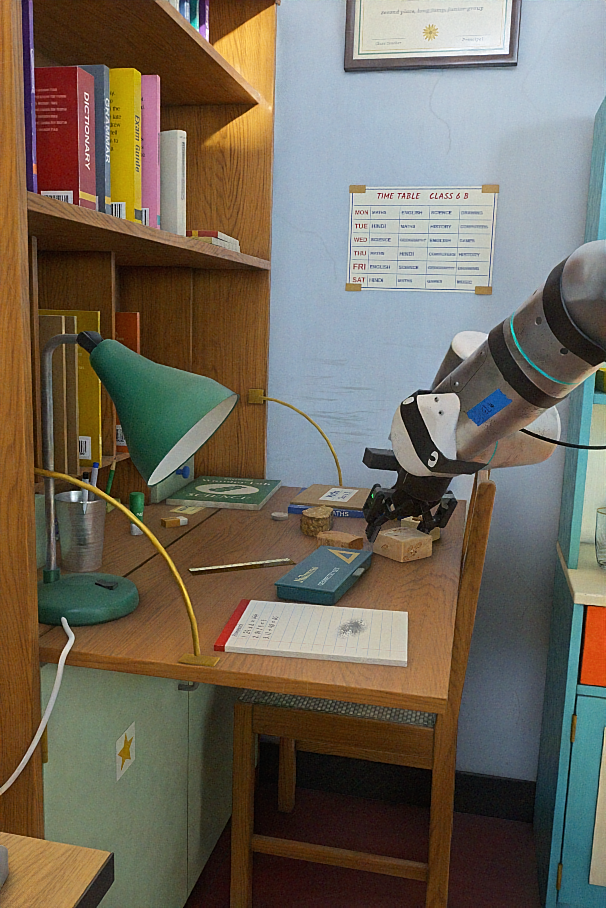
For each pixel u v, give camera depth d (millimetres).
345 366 1741
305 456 1792
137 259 1494
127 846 1153
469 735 1815
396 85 1626
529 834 1769
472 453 943
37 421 1128
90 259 1324
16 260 789
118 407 914
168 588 1079
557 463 1678
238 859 1453
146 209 1289
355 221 1685
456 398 912
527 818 1805
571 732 1409
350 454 1770
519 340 825
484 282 1649
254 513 1504
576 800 1432
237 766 1423
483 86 1592
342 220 1692
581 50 1544
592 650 1380
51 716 912
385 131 1645
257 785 1897
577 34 1541
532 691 1768
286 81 1671
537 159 1592
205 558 1217
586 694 1399
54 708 917
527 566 1726
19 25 763
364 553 1193
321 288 1725
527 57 1566
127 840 1152
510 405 868
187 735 1378
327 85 1655
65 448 1166
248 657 868
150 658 858
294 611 989
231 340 1733
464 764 1829
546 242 1613
